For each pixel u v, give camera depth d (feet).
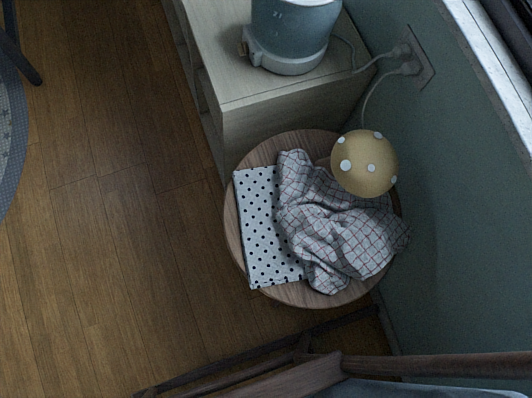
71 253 4.376
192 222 4.572
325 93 2.874
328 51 2.783
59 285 4.269
